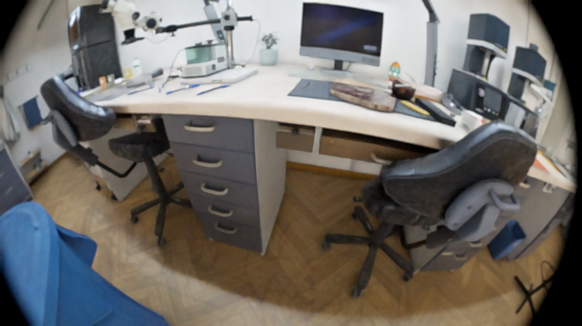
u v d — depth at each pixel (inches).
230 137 23.69
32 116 43.28
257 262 40.95
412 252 39.11
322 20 35.73
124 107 23.80
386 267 38.25
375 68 45.25
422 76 41.81
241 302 32.57
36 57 35.30
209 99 20.48
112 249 37.09
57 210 41.66
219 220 35.96
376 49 35.75
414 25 34.46
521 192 14.89
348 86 24.13
